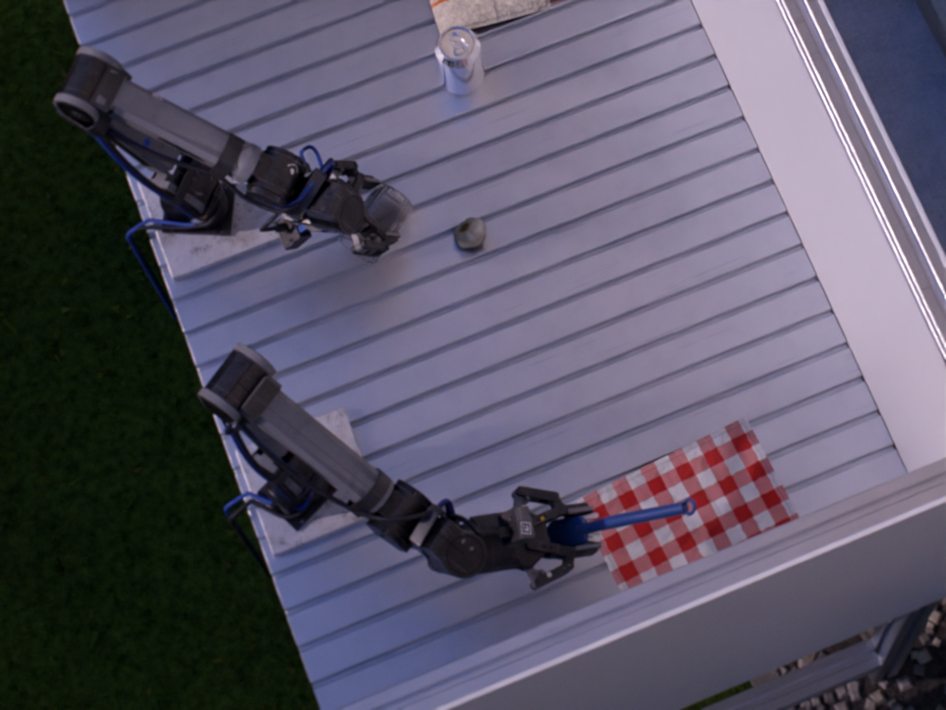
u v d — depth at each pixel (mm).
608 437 3584
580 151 3737
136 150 3457
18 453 4396
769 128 3607
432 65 3785
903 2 3570
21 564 4327
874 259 3255
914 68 3538
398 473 3563
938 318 2880
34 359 4456
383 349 3628
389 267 3672
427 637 3494
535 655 2743
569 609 3496
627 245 3685
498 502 3549
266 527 3518
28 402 4429
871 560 2963
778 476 3564
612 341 3633
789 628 3184
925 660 4272
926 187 3482
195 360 3621
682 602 2764
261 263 3674
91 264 4519
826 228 3480
